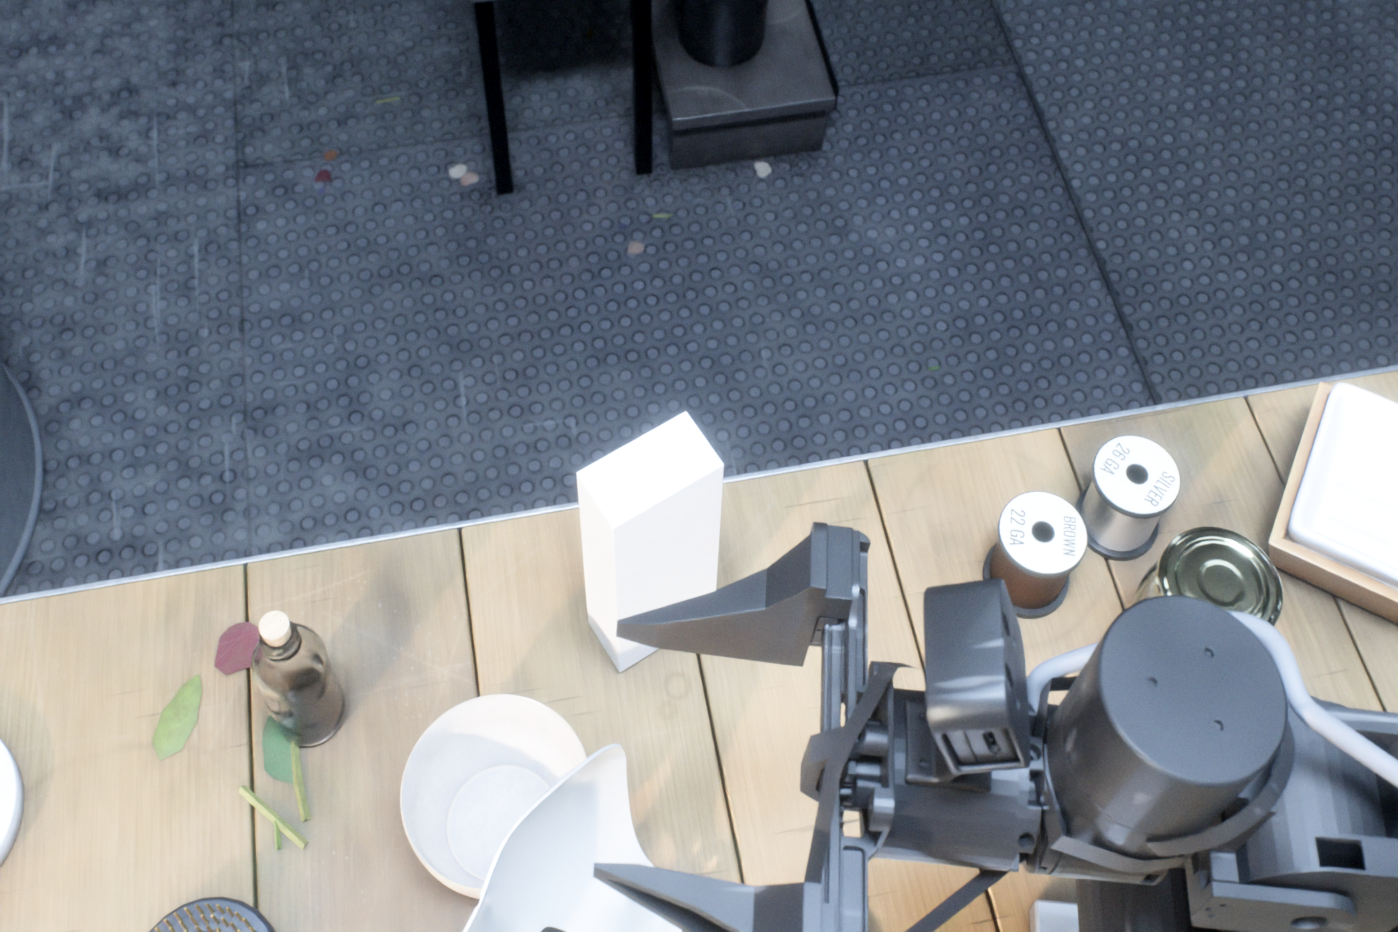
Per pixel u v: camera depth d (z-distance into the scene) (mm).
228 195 2230
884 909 792
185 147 2277
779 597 551
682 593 830
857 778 526
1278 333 2137
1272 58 2426
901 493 925
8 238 2178
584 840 753
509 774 821
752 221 2228
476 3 1957
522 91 2355
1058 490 928
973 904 794
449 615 874
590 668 859
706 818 815
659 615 557
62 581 1894
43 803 811
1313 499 881
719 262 2186
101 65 2362
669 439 758
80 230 2189
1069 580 896
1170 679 473
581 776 728
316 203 2226
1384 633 883
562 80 2369
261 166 2261
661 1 2292
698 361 2094
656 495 740
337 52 2390
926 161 2299
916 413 2057
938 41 2435
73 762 823
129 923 779
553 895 745
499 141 2157
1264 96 2381
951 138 2325
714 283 2166
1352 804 520
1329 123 2354
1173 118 2351
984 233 2227
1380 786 548
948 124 2340
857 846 522
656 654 865
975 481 930
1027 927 789
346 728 837
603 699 849
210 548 1923
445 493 1974
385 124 2312
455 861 792
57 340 2086
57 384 2048
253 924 769
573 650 865
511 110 2333
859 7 2472
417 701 846
